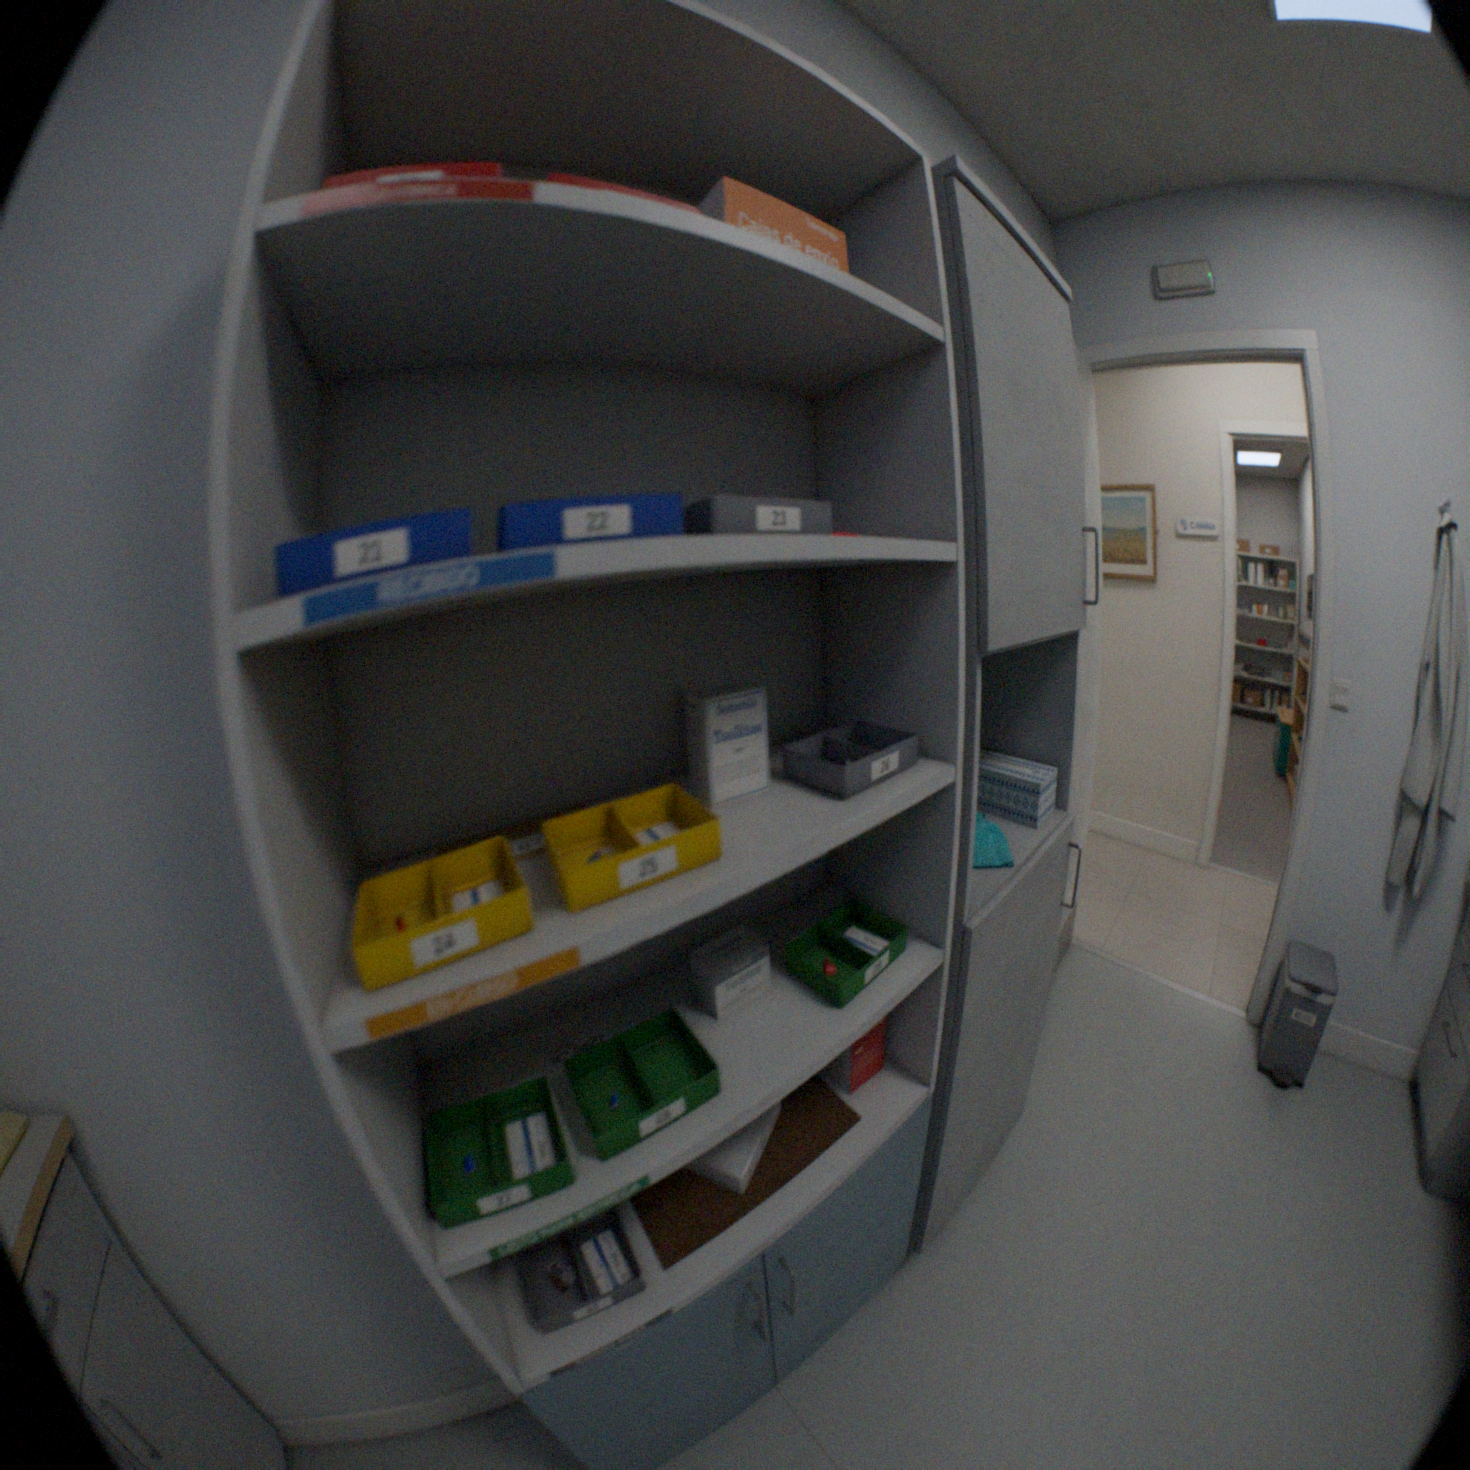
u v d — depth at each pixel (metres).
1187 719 2.296
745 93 0.437
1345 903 0.885
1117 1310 0.675
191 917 0.322
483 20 0.241
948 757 0.713
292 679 0.316
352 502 0.436
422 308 0.353
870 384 0.722
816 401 0.828
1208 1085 1.108
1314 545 0.949
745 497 0.486
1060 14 0.591
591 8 0.278
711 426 0.723
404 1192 0.310
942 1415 0.623
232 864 0.370
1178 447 2.076
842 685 0.885
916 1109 0.801
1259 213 0.755
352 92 0.227
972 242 0.590
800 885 0.948
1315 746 1.004
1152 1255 0.749
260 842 0.220
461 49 0.262
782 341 0.609
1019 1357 0.685
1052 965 1.123
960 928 0.783
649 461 0.672
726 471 0.750
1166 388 2.050
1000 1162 1.195
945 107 1.025
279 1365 0.285
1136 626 2.522
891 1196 0.805
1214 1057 1.189
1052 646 1.050
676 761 0.758
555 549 0.344
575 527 0.385
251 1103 0.365
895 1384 0.715
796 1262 0.647
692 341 0.586
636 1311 0.486
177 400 0.245
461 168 0.257
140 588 0.248
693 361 0.648
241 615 0.201
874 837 0.867
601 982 0.716
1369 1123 0.532
